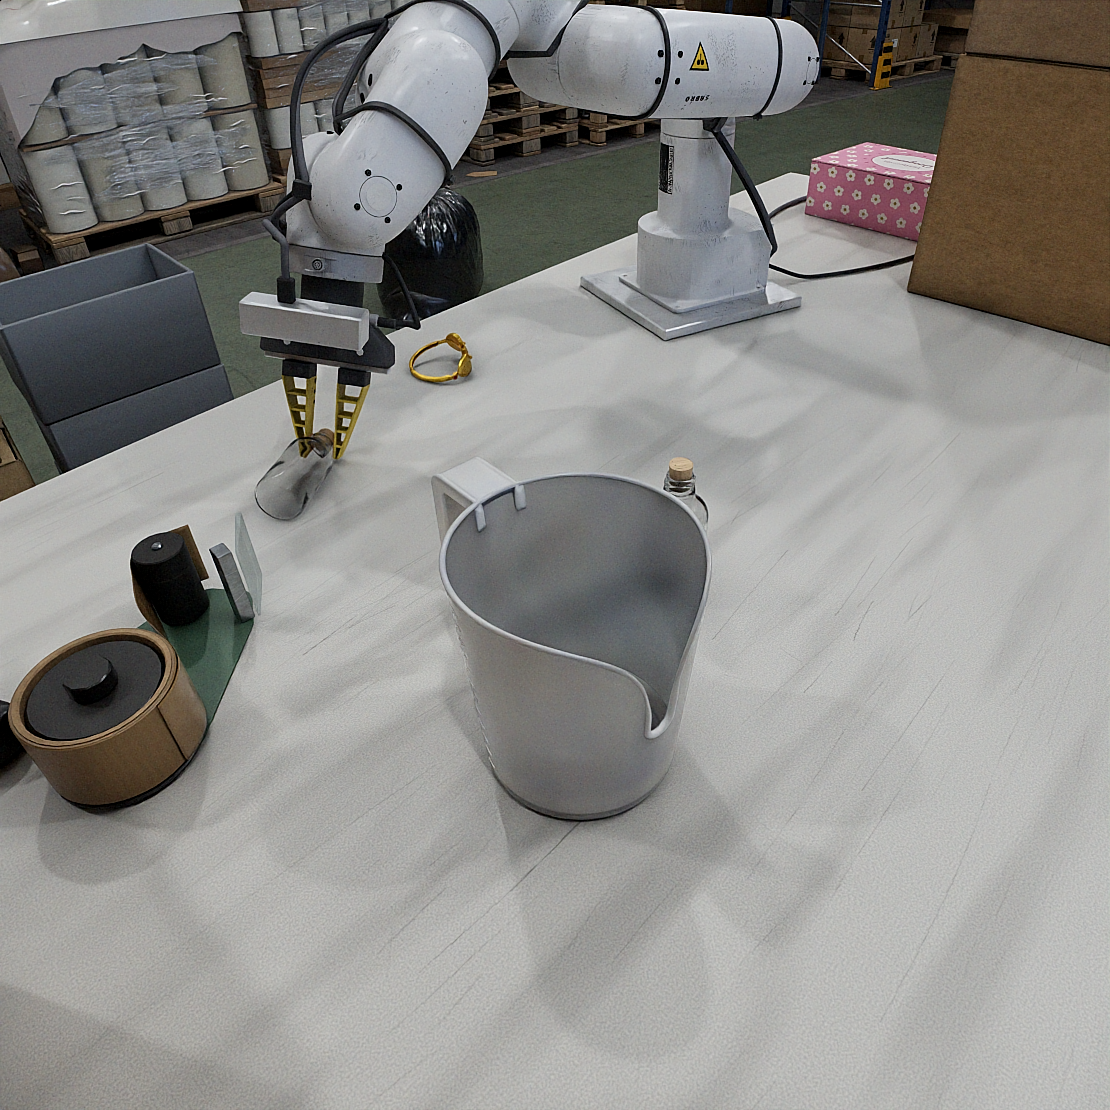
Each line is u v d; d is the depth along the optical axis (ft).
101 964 1.187
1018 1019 1.089
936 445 2.262
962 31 24.707
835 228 3.790
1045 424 2.339
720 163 2.749
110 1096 1.044
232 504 2.136
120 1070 1.070
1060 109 2.497
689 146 2.703
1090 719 1.493
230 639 1.726
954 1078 1.035
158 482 2.233
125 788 1.373
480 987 1.155
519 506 1.358
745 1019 1.109
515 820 1.372
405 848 1.336
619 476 1.340
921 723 1.503
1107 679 1.568
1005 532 1.945
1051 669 1.595
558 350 2.808
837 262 3.427
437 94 1.801
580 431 2.373
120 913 1.252
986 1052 1.058
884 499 2.066
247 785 1.440
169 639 1.731
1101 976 1.127
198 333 5.762
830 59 23.997
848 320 2.948
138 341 5.503
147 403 5.745
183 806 1.408
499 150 17.217
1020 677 1.582
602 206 13.736
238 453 2.339
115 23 11.198
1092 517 1.982
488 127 15.825
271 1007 1.137
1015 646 1.648
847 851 1.305
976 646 1.652
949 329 2.871
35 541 2.035
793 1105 1.021
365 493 2.156
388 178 1.812
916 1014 1.102
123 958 1.195
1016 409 2.411
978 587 1.793
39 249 13.189
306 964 1.186
